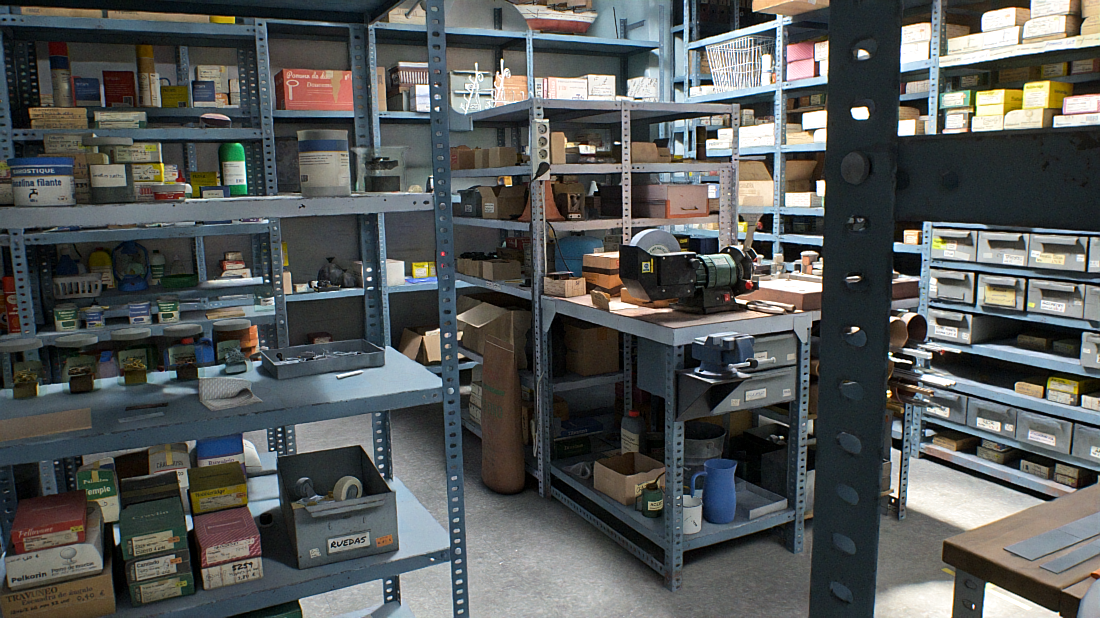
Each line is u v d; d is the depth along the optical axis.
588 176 5.841
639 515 2.687
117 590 1.608
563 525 2.996
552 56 5.581
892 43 0.322
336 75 4.446
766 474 2.912
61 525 1.457
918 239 3.501
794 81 4.052
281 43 4.755
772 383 2.582
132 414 1.552
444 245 1.682
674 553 2.469
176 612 1.532
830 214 0.361
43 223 1.345
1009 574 0.848
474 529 2.977
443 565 2.698
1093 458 2.873
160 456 2.880
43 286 2.846
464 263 3.843
